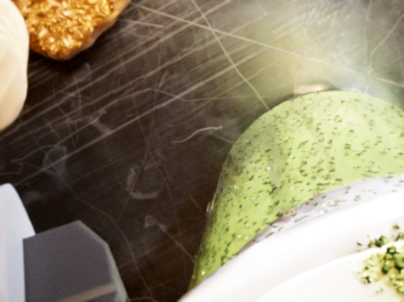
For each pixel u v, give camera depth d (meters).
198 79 0.232
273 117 0.211
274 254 0.086
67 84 0.233
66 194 0.242
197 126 0.235
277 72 0.231
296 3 0.226
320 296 0.086
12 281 0.062
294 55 0.229
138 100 0.234
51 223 0.244
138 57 0.231
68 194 0.242
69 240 0.070
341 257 0.086
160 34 0.229
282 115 0.205
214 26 0.228
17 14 0.147
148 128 0.236
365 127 0.165
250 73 0.231
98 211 0.243
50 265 0.068
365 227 0.085
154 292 0.249
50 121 0.236
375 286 0.086
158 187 0.240
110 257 0.066
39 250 0.070
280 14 0.227
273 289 0.087
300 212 0.120
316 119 0.183
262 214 0.131
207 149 0.237
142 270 0.247
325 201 0.119
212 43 0.229
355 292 0.086
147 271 0.247
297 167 0.146
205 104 0.234
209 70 0.231
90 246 0.068
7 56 0.126
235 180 0.175
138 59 0.231
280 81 0.231
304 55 0.229
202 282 0.090
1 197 0.071
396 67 0.229
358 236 0.085
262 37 0.228
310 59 0.229
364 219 0.085
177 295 0.249
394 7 0.225
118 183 0.240
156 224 0.243
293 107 0.209
